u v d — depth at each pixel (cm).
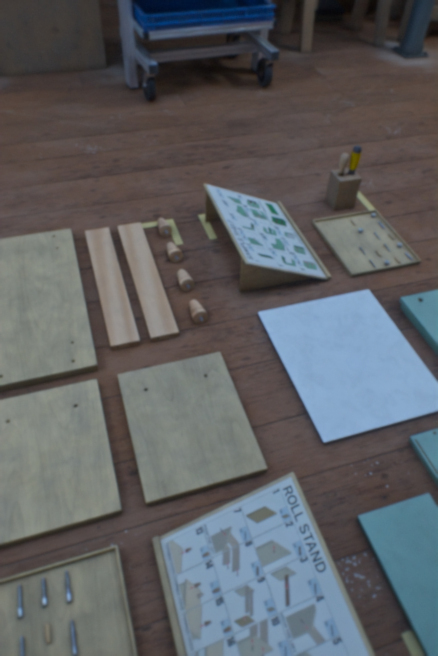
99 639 88.4
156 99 238.4
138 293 145.9
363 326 141.4
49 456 110.2
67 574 94.8
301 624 83.3
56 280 147.4
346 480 111.0
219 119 226.9
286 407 123.4
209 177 193.5
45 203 177.7
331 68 273.0
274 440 117.1
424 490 110.1
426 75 271.4
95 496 104.5
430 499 107.0
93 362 127.4
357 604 94.3
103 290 146.2
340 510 106.4
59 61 252.0
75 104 231.5
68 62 253.6
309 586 85.9
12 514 101.3
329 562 86.9
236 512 97.3
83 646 87.6
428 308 144.3
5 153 199.7
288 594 86.4
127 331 135.8
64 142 207.4
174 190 186.5
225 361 132.5
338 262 161.8
